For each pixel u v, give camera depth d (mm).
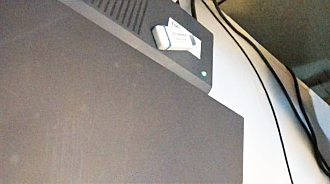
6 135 133
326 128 597
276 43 647
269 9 561
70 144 153
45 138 145
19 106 141
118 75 191
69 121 157
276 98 469
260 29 613
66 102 159
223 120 258
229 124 263
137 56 209
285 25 594
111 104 179
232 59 411
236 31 452
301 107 526
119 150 173
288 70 565
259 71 464
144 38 229
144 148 186
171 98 220
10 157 131
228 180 236
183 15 289
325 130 587
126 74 196
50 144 146
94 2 205
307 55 672
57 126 151
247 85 411
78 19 183
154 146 193
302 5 543
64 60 166
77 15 183
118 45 199
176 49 249
